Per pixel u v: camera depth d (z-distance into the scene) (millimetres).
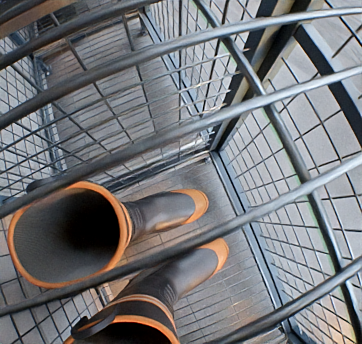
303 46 194
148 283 396
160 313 270
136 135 833
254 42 230
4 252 346
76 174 55
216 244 527
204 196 558
